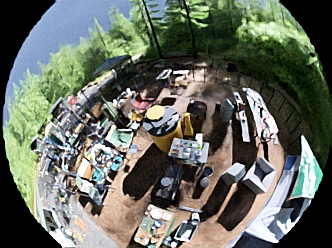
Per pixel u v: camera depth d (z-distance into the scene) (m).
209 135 3.199
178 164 2.825
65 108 8.641
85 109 5.016
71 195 2.299
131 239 1.283
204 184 2.052
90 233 1.106
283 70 2.737
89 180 2.510
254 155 2.246
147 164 3.033
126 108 4.135
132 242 1.194
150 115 2.626
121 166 3.127
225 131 3.120
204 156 2.079
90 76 16.013
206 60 8.011
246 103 3.411
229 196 1.791
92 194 1.862
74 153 3.738
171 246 1.088
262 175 1.454
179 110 4.308
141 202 2.211
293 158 1.146
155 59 11.381
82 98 10.831
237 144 2.691
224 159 2.535
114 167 2.902
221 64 6.481
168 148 2.927
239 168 1.599
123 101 4.098
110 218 1.806
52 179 2.892
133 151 2.999
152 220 1.368
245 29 3.357
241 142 2.683
